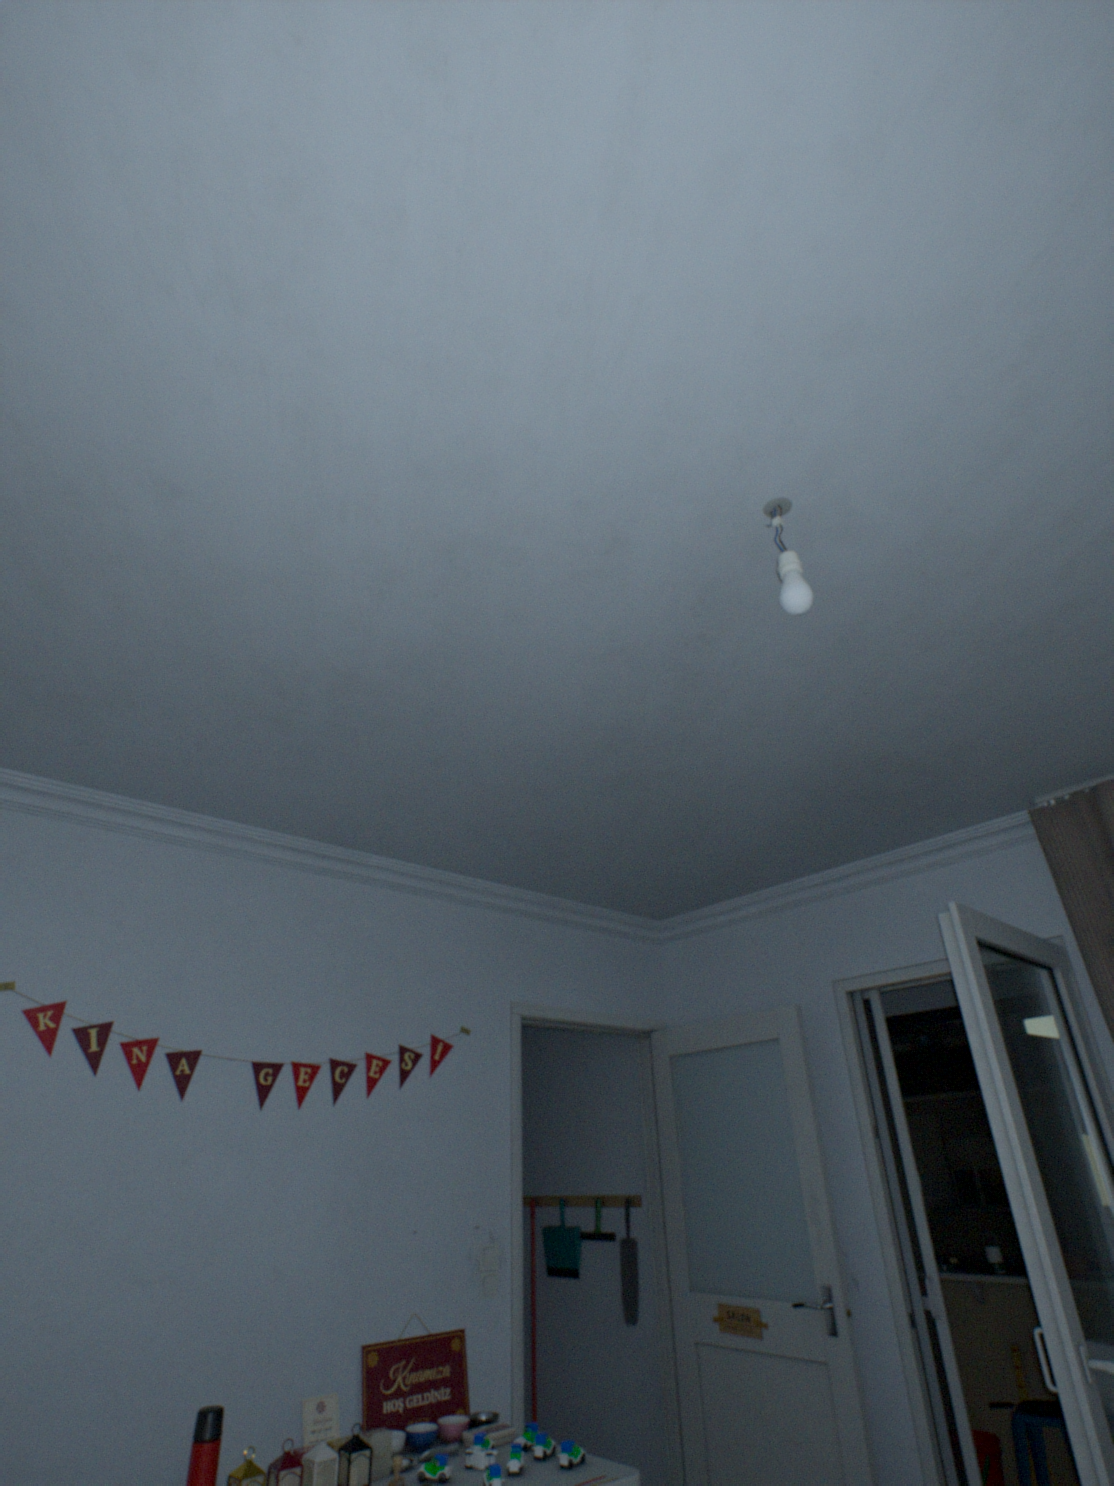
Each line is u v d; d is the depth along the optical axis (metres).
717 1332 3.242
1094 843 2.641
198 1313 2.340
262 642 1.911
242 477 1.463
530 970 3.609
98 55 0.913
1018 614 1.900
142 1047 2.490
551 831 3.015
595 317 1.210
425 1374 2.654
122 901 2.615
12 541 1.590
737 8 0.892
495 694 2.147
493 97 0.959
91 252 1.104
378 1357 2.590
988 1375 4.303
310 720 2.239
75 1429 2.078
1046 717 2.348
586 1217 4.075
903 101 0.975
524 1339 4.146
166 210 1.060
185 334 1.215
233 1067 2.649
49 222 1.069
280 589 1.742
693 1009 3.954
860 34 0.916
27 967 2.380
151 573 1.685
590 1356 3.817
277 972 2.860
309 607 1.800
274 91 0.948
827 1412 2.850
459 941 3.417
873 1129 3.164
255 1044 2.721
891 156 1.028
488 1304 2.915
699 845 3.191
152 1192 2.376
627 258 1.133
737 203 1.073
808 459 1.465
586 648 1.971
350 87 0.946
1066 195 1.076
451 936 3.399
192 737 2.305
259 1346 2.408
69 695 2.090
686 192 1.059
